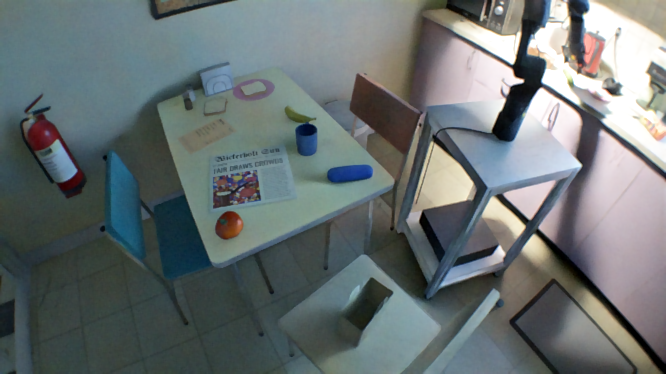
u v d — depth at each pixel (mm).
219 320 1520
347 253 1801
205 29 1427
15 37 968
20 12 924
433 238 1614
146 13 1236
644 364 1237
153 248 1790
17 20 935
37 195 1439
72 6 1042
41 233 1578
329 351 1012
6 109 1109
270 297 1616
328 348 1019
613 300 1417
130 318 1491
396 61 2178
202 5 1327
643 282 1231
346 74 2044
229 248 954
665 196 1052
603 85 1374
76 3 1044
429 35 2029
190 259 1240
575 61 1183
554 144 1152
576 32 1078
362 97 1551
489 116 1261
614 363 1271
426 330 1059
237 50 1583
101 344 1379
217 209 1047
